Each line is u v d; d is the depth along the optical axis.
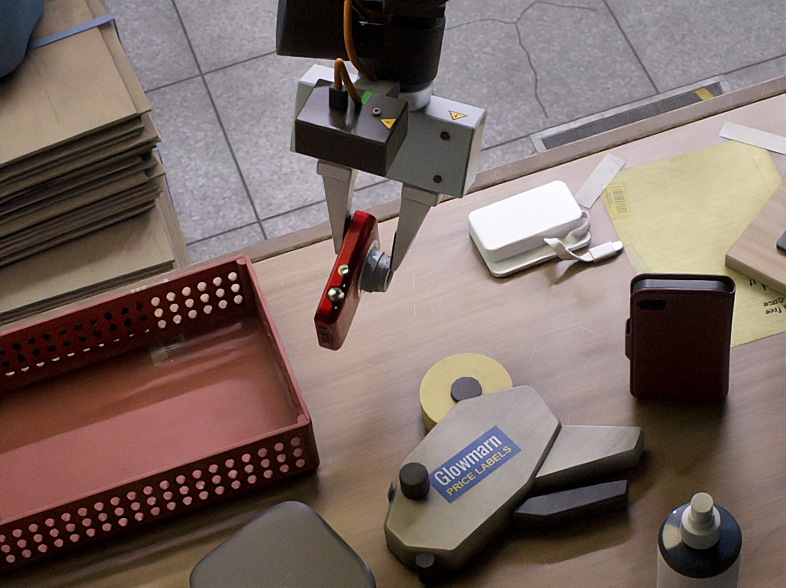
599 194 1.806
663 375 1.651
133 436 1.695
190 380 1.723
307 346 1.738
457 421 1.645
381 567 1.611
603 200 1.803
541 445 1.627
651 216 1.789
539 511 1.600
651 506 1.624
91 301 1.782
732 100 1.858
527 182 1.821
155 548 1.636
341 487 1.656
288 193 3.032
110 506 1.608
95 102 2.564
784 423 1.658
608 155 1.831
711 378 1.649
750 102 1.857
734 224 1.777
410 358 1.723
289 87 3.152
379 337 1.737
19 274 2.645
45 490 1.671
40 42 2.630
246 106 3.136
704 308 1.578
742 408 1.670
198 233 3.002
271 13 3.245
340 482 1.659
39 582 1.625
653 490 1.632
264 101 3.139
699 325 1.595
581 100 3.093
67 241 2.670
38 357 1.716
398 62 1.515
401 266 1.778
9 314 2.619
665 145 1.834
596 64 3.132
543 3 3.214
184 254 2.708
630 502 1.628
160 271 2.650
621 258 1.766
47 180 2.571
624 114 3.069
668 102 3.077
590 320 1.731
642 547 1.604
